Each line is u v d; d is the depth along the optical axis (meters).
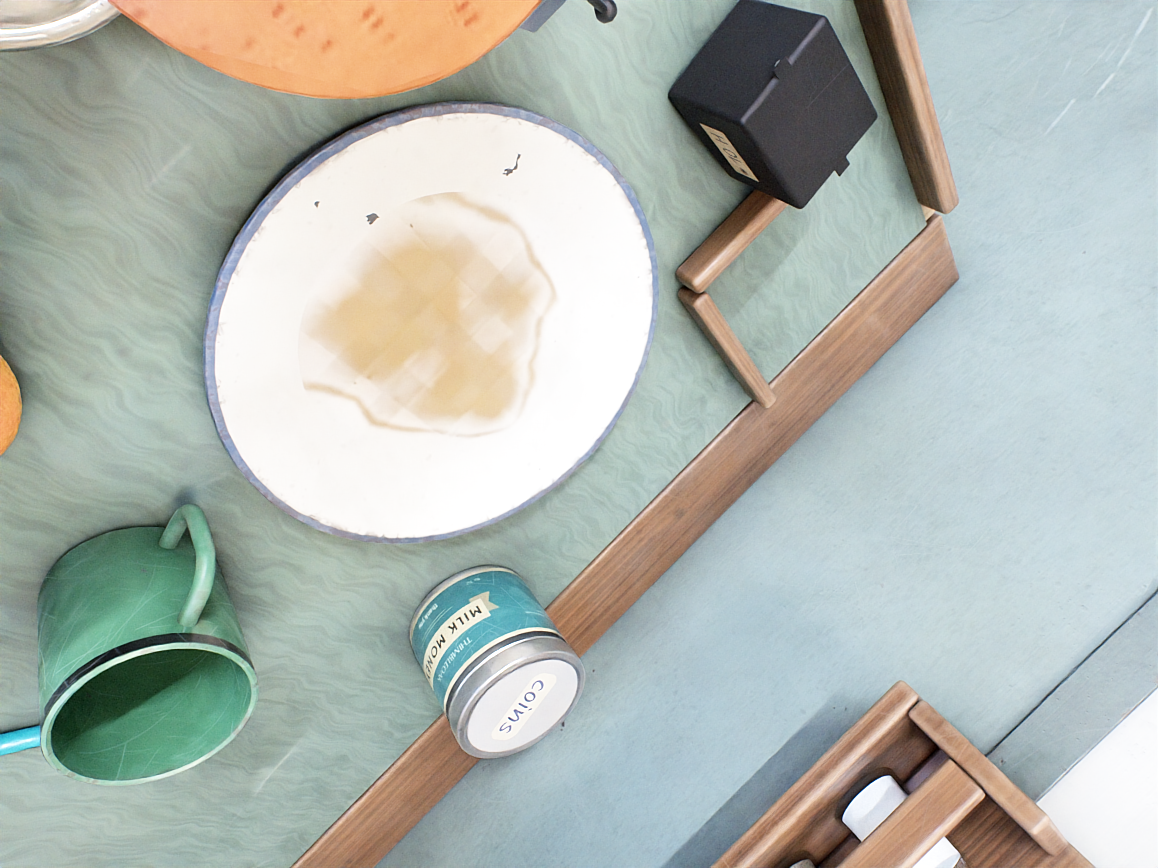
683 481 0.603
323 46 0.159
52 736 0.349
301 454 0.417
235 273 0.346
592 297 0.463
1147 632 0.471
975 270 0.644
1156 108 0.632
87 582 0.369
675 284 0.498
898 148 0.534
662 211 0.465
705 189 0.472
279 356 0.388
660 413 0.552
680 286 0.501
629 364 0.490
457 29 0.158
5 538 0.376
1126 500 0.512
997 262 0.637
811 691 0.554
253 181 0.349
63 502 0.380
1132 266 0.581
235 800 0.541
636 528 0.604
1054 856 0.438
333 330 0.398
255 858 0.581
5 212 0.312
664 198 0.461
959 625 0.526
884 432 0.617
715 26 0.421
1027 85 0.704
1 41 0.225
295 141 0.349
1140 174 0.612
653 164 0.445
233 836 0.558
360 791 0.602
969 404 0.594
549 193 0.413
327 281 0.385
